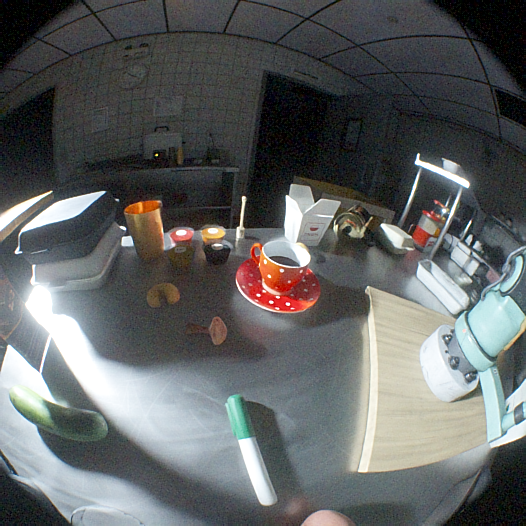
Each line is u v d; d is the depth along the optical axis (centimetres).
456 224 142.0
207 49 95.7
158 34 62.1
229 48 100.2
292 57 118.3
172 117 141.8
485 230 109.8
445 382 13.3
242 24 66.8
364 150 149.2
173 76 109.4
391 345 22.9
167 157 130.6
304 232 45.3
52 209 21.2
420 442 9.2
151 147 120.0
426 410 12.9
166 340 22.4
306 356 23.3
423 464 6.2
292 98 318.3
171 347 21.8
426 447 8.2
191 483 8.5
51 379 11.6
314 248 48.7
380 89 140.7
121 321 23.0
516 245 60.8
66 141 102.4
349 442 13.1
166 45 77.6
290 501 7.5
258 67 124.2
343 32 53.8
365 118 132.0
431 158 167.5
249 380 19.9
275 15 49.6
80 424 7.8
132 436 11.2
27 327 11.1
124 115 119.3
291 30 70.9
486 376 8.0
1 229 17.1
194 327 23.1
